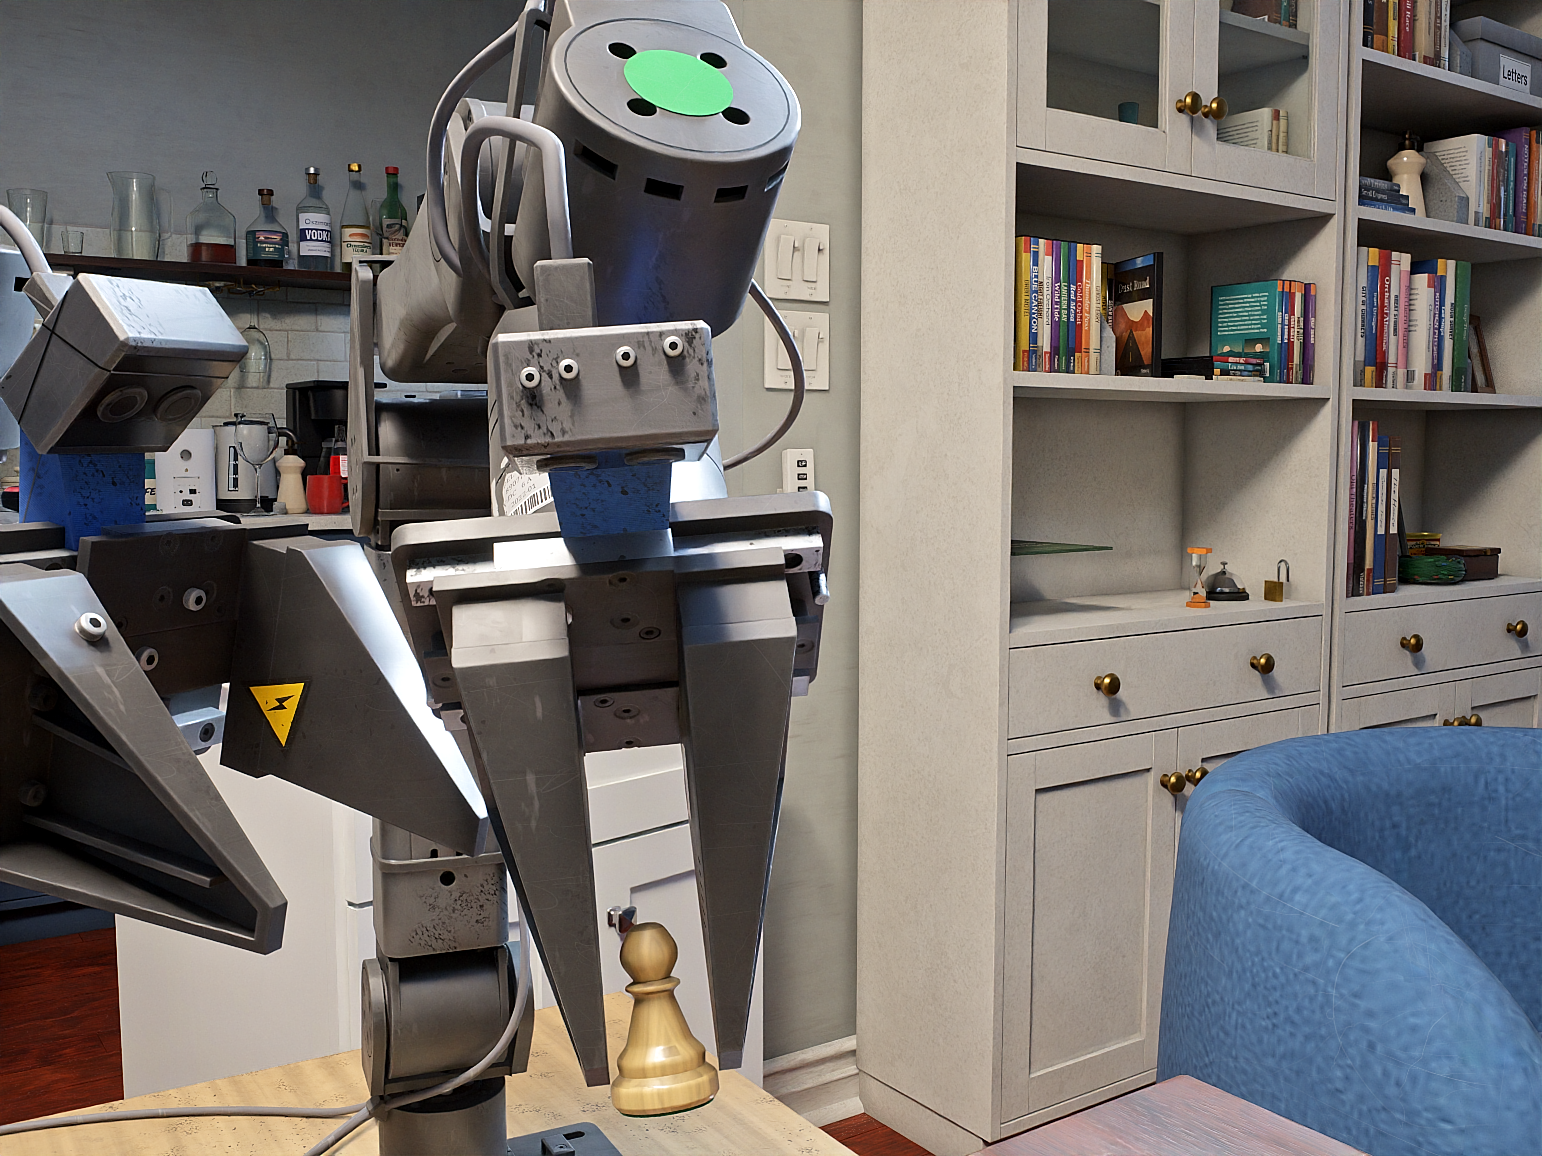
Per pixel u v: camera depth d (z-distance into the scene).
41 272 0.360
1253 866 1.298
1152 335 2.171
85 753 0.326
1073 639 2.067
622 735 0.372
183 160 3.620
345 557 0.406
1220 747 2.277
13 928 3.050
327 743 0.395
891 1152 2.162
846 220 2.192
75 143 3.476
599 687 0.356
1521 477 2.902
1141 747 2.169
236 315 3.714
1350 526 2.475
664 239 0.332
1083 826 2.121
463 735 0.674
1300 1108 1.205
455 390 3.893
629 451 0.285
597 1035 0.309
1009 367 1.957
